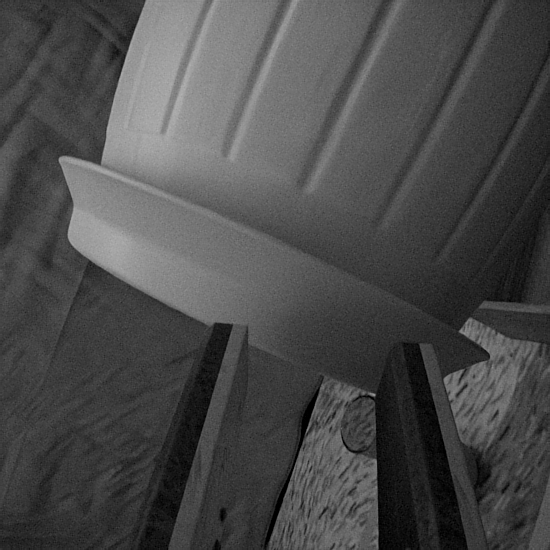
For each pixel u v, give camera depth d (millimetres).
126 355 686
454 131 114
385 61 108
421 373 87
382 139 112
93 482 656
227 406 77
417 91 109
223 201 120
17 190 605
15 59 591
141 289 124
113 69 655
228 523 760
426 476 66
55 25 613
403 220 119
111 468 673
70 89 630
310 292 112
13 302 606
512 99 116
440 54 108
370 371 128
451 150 115
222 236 108
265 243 105
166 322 699
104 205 126
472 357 142
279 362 791
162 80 126
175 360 721
